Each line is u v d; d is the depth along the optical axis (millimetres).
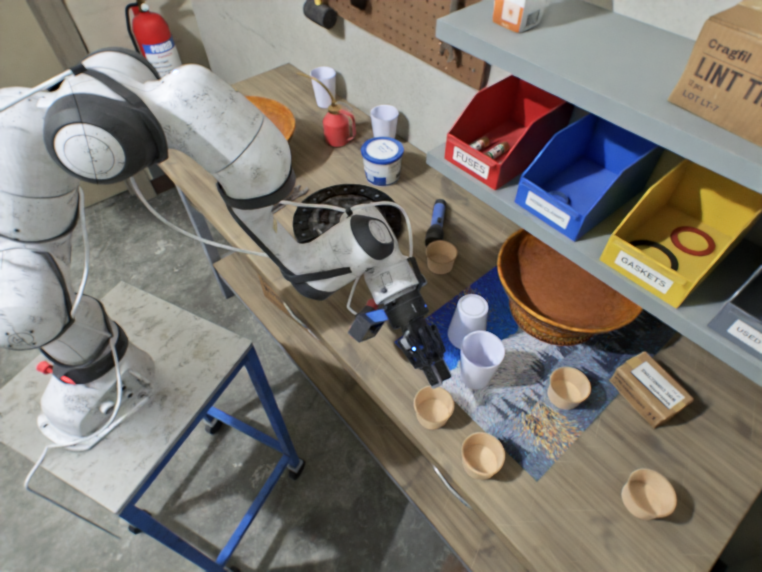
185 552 1142
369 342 1036
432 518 1403
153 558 1561
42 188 624
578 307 1000
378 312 909
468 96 1216
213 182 1372
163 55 2114
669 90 690
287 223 1267
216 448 1781
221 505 1658
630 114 666
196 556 1201
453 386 967
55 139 533
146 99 583
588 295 1020
